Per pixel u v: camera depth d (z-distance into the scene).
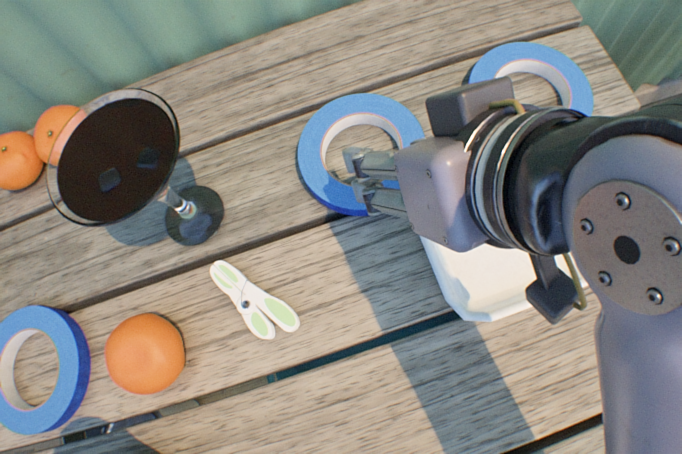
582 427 0.323
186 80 0.449
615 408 0.127
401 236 0.373
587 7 0.628
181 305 0.375
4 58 0.372
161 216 0.404
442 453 0.319
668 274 0.091
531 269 0.351
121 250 0.398
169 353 0.325
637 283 0.101
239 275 0.366
